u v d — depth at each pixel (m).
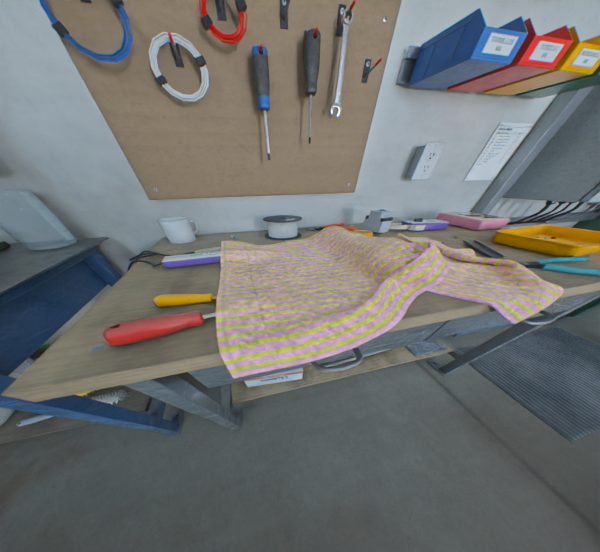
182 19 0.332
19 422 0.617
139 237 0.608
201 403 0.417
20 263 0.393
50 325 0.417
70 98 0.377
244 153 0.494
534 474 0.630
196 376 0.294
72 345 0.215
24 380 0.178
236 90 0.409
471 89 0.488
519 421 0.765
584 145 0.600
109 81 0.363
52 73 0.352
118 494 0.605
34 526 0.552
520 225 0.935
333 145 0.526
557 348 1.075
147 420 0.597
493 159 0.681
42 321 0.403
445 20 0.412
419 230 0.632
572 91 0.547
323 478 0.630
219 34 0.331
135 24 0.326
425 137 0.579
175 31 0.340
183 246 0.530
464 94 0.520
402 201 0.730
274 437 0.732
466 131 0.593
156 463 0.670
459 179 0.715
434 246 0.279
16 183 0.450
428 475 0.632
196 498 0.595
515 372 0.950
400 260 0.293
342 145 0.531
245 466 0.659
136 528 0.546
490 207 0.798
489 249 0.450
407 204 0.745
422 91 0.494
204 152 0.474
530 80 0.442
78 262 0.528
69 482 0.631
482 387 0.890
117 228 0.573
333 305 0.269
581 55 0.384
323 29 0.375
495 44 0.343
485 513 0.559
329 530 0.537
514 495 0.589
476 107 0.550
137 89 0.378
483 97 0.535
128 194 0.516
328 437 0.729
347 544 0.516
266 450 0.697
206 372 0.291
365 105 0.477
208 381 0.320
